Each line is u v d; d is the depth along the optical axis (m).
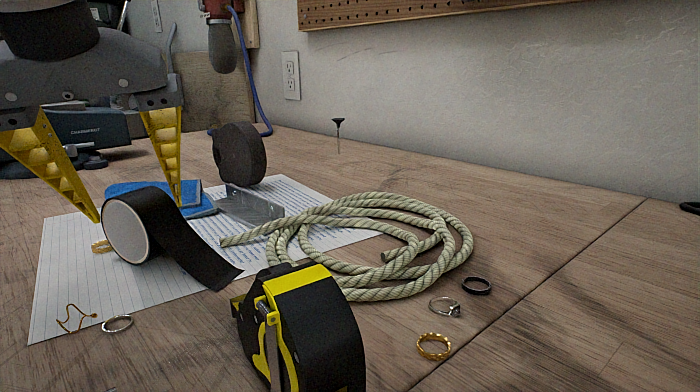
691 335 0.252
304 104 0.985
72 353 0.251
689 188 0.461
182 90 1.512
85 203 0.334
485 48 0.604
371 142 0.838
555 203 0.477
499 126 0.616
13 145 0.279
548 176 0.578
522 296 0.299
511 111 0.597
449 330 0.263
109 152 0.816
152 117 0.308
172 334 0.266
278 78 1.044
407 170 0.630
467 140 0.664
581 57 0.512
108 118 0.719
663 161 0.473
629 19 0.466
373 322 0.273
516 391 0.214
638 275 0.321
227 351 0.249
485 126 0.634
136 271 0.346
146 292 0.314
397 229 0.393
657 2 0.444
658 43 0.451
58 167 0.299
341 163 0.683
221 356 0.245
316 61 0.911
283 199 0.513
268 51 1.050
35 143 0.282
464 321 0.271
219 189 0.560
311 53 0.918
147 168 0.685
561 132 0.551
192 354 0.248
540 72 0.553
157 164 0.710
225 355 0.246
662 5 0.441
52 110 0.667
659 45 0.451
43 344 0.260
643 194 0.496
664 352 0.239
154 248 0.341
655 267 0.332
